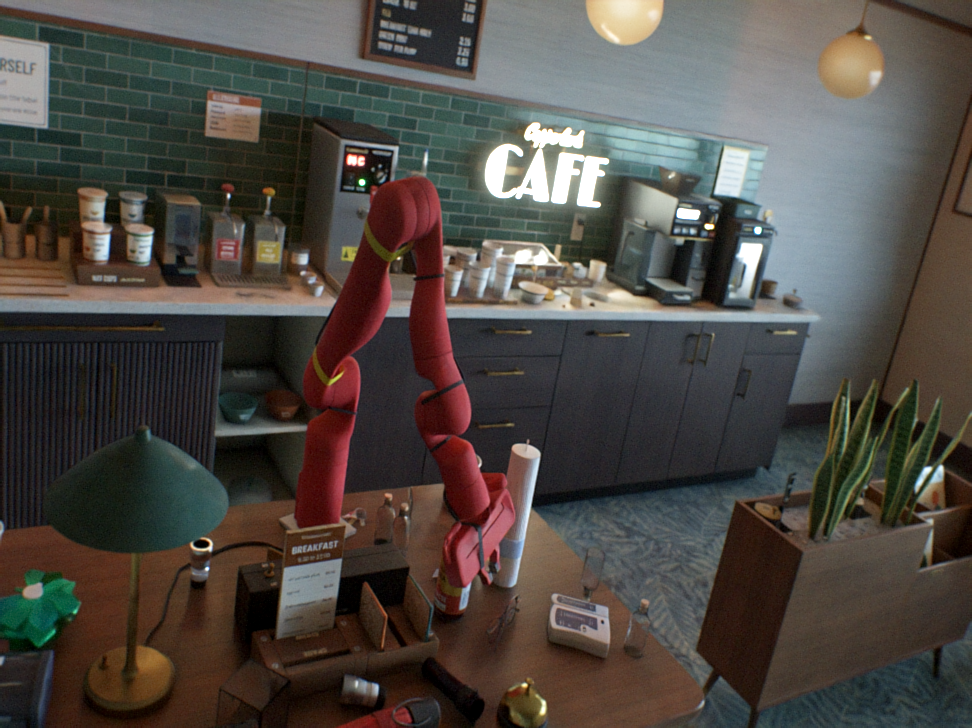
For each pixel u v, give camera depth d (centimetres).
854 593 293.6
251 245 321.6
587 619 170.1
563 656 163.6
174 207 295.1
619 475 428.2
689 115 455.5
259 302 298.7
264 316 366.6
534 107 402.9
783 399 478.3
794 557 271.0
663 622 352.1
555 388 387.2
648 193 422.0
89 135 310.5
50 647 138.5
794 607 276.0
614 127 431.2
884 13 508.2
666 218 411.5
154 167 325.3
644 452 432.4
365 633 150.0
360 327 158.0
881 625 311.7
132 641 132.0
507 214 414.8
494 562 163.2
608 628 168.9
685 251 426.0
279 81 339.0
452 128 384.8
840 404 289.3
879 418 637.8
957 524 346.0
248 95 334.6
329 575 145.9
